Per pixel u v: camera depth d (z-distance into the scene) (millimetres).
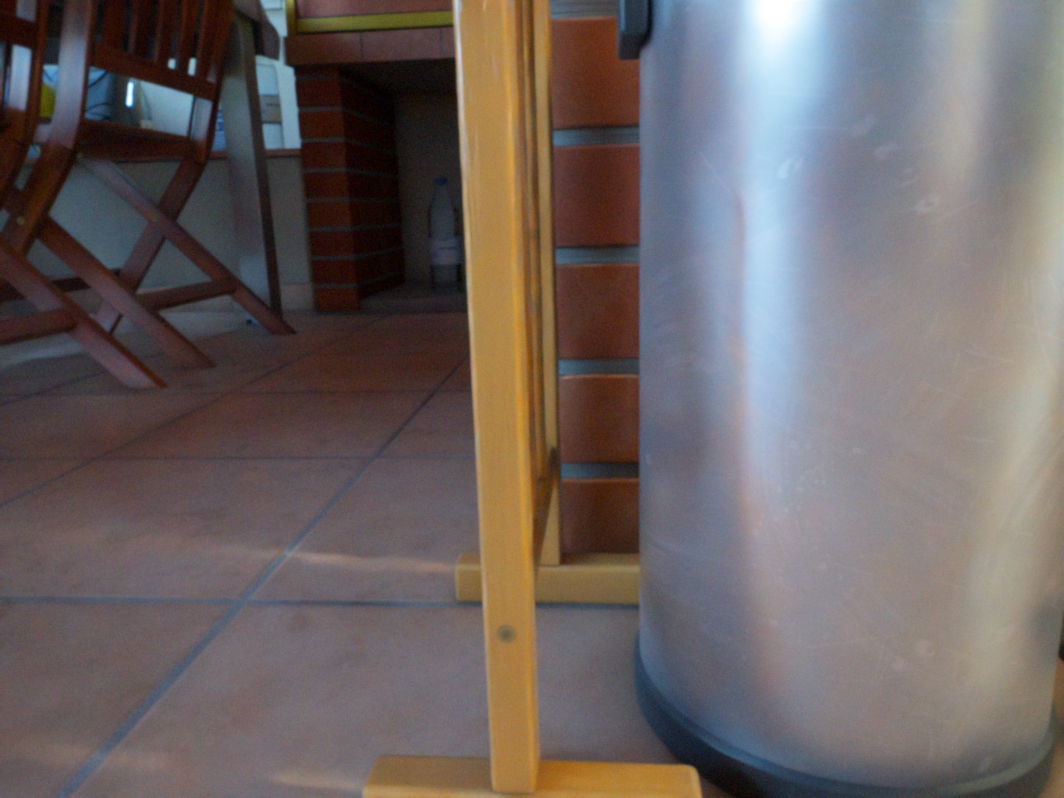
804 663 315
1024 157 262
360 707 418
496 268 266
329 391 1178
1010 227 267
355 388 1193
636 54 364
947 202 264
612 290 512
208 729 404
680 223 319
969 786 317
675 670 365
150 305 1420
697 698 354
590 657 457
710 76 293
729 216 297
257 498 736
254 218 1905
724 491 321
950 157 261
